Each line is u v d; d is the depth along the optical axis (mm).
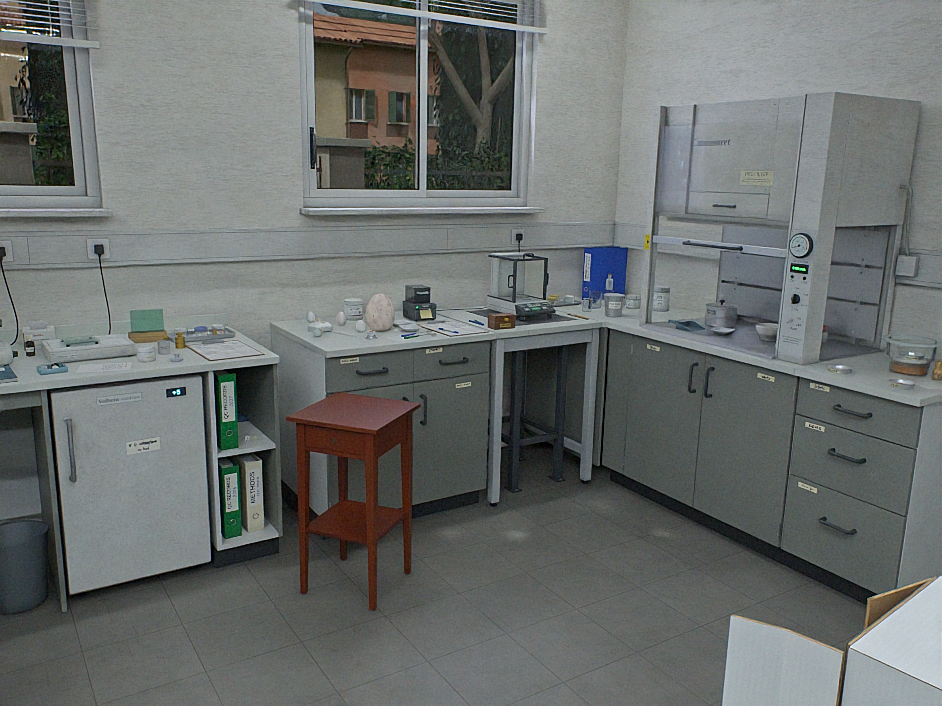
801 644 897
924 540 3054
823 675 885
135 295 3598
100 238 3435
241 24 3615
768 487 3435
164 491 3119
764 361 3351
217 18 3556
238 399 3738
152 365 3035
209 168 3662
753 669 934
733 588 3284
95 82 3351
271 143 3791
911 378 3107
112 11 3334
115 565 3074
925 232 3444
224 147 3679
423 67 4188
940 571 3176
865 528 3078
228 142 3684
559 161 4722
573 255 4921
